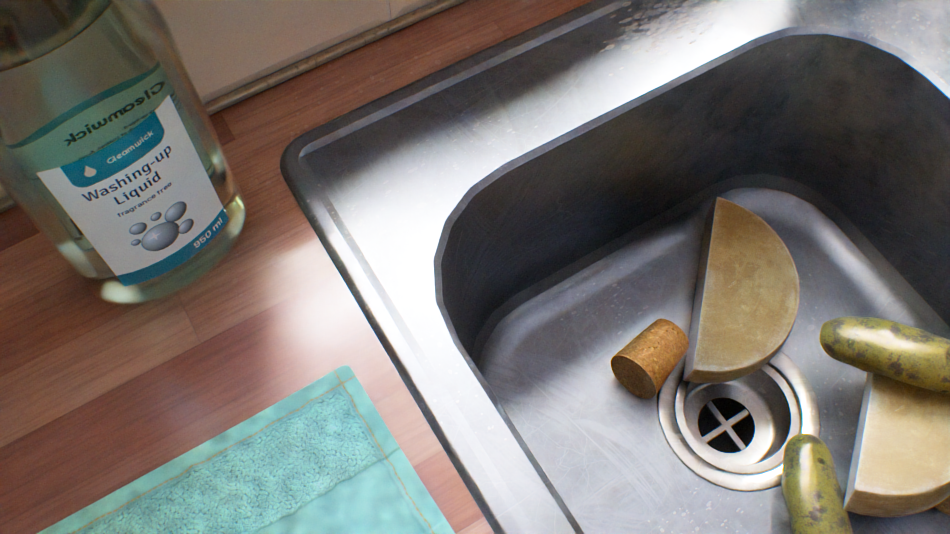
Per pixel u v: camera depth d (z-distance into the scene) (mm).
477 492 378
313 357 415
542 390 572
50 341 421
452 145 476
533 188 498
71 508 379
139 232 378
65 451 392
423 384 404
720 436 630
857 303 600
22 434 396
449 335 418
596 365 580
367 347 418
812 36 522
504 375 576
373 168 468
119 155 337
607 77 499
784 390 573
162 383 409
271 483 380
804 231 630
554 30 517
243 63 480
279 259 443
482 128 481
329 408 398
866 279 607
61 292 435
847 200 609
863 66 530
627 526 525
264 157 476
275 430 393
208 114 489
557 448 551
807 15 524
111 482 385
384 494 378
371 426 394
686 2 530
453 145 476
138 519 372
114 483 384
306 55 505
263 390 407
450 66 504
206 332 423
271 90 501
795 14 525
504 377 575
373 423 394
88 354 417
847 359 525
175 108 349
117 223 366
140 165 349
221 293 434
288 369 412
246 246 447
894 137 545
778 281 577
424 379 405
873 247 602
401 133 480
